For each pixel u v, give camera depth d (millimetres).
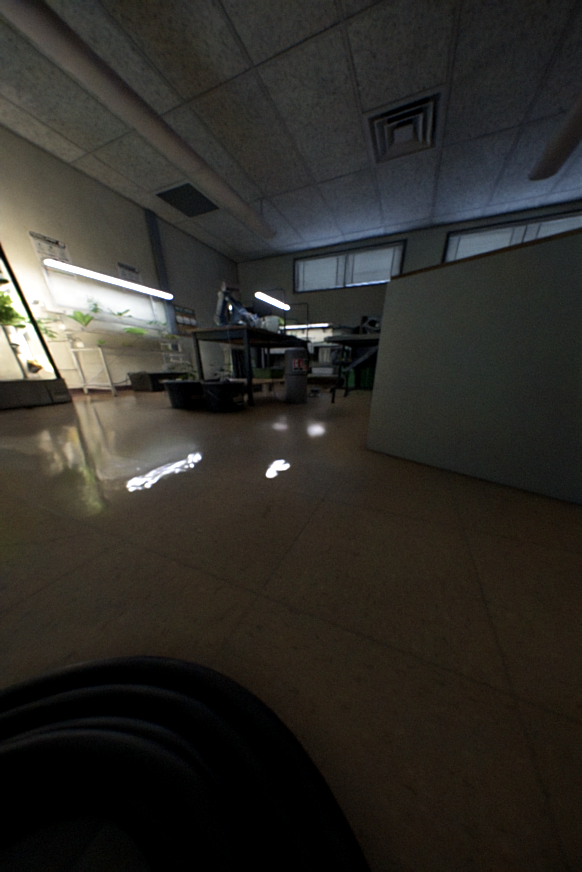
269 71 1696
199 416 1663
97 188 2723
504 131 2120
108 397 2633
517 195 2914
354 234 3788
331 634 314
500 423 677
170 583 387
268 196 2946
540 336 576
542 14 1417
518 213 3223
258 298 4963
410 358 796
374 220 3424
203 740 205
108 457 916
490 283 610
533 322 577
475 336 661
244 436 1195
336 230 3678
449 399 750
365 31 1492
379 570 413
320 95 1845
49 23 1236
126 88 1543
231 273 4774
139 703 225
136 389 3267
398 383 848
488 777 205
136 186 2791
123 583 387
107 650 296
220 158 2410
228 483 717
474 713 243
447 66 1665
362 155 2369
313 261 4383
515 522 542
